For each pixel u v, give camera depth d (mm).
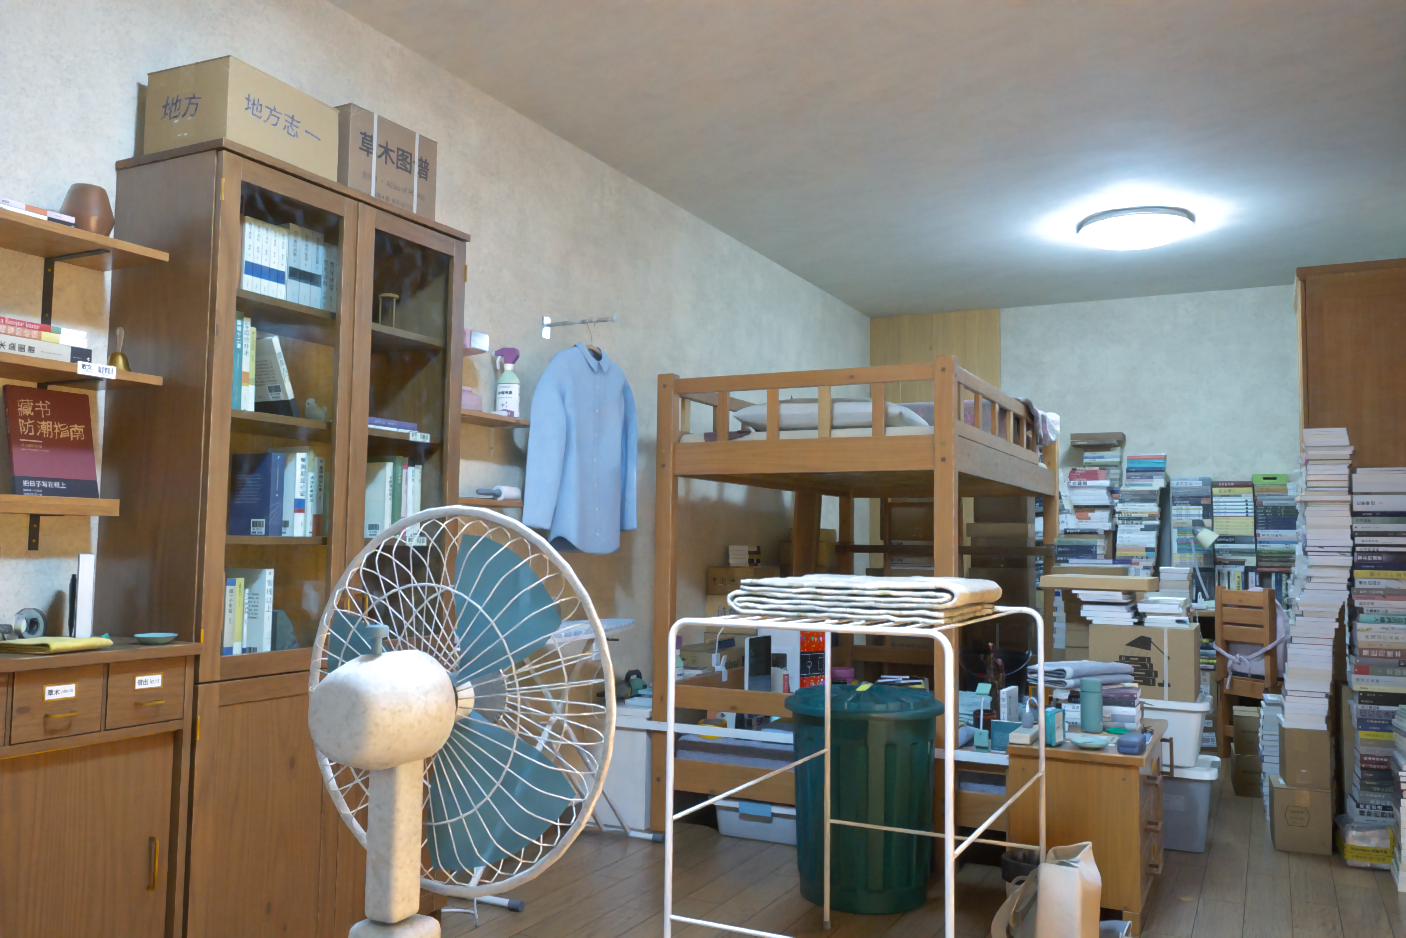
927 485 5848
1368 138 4221
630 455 4245
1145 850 3302
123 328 2592
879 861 3293
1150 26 3343
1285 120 4056
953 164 4569
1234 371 6642
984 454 4249
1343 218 5235
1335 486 4146
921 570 6069
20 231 2268
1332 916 3336
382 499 3094
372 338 3086
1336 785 4565
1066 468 7040
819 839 3359
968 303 7163
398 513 3120
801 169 4655
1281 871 3799
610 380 4165
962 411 3969
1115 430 6923
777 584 2510
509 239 4017
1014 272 6343
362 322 2854
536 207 4170
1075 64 3612
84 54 2579
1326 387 4683
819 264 6222
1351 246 5711
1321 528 4149
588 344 4470
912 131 4213
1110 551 6592
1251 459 6567
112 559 2551
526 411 4087
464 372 3776
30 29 2467
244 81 2599
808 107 3996
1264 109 3958
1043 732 2939
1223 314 6692
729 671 4755
